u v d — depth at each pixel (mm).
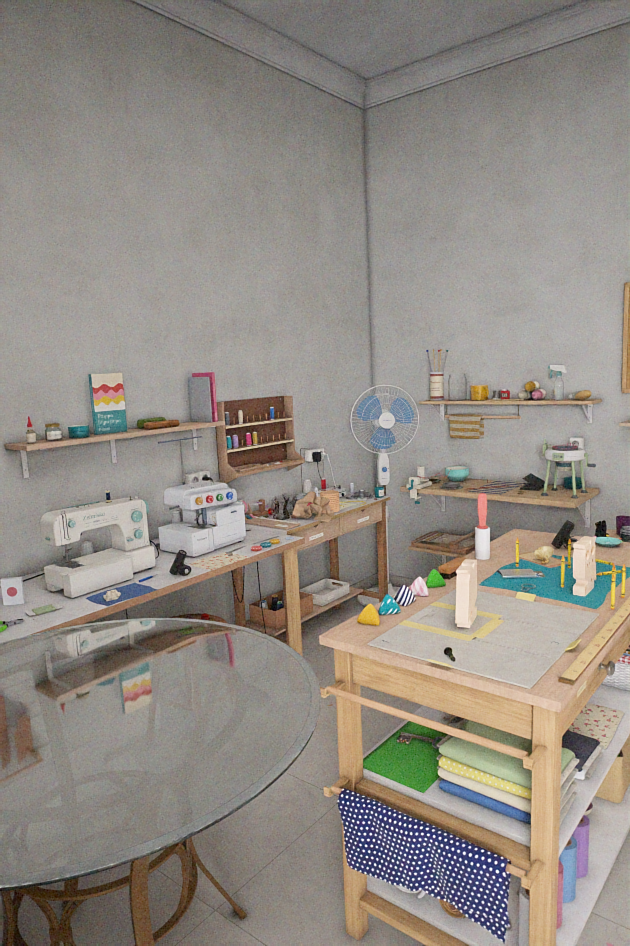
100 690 1548
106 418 2712
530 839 1405
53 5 2492
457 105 3692
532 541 2319
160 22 2872
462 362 3921
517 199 3568
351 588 3952
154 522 3041
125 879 1356
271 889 1902
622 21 3111
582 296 3437
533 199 3515
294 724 1363
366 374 4285
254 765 1227
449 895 1395
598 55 3209
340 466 4133
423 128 3841
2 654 1776
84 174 2646
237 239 3321
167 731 1357
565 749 1521
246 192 3347
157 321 2976
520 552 2195
